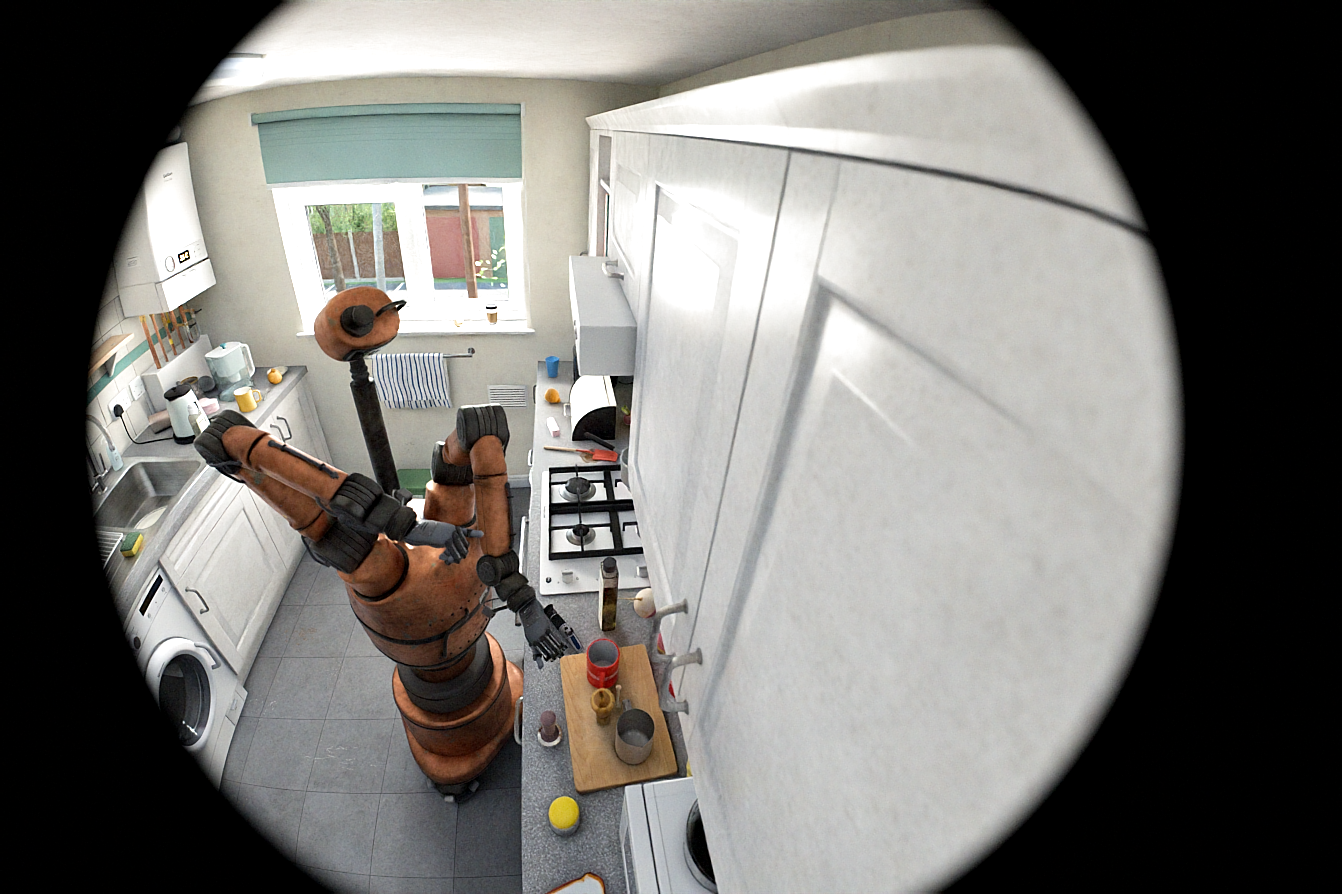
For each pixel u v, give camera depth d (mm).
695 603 603
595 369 1026
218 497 1771
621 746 972
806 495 325
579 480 1807
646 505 959
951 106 166
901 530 231
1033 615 156
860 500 265
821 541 307
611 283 1235
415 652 1211
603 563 1196
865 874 241
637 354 989
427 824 1555
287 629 2154
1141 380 116
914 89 180
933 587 209
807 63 853
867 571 259
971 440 192
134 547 1329
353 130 1968
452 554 823
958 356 191
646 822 713
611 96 2086
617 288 1201
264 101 1831
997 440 180
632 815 721
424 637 1185
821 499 306
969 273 183
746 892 441
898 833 218
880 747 241
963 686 187
